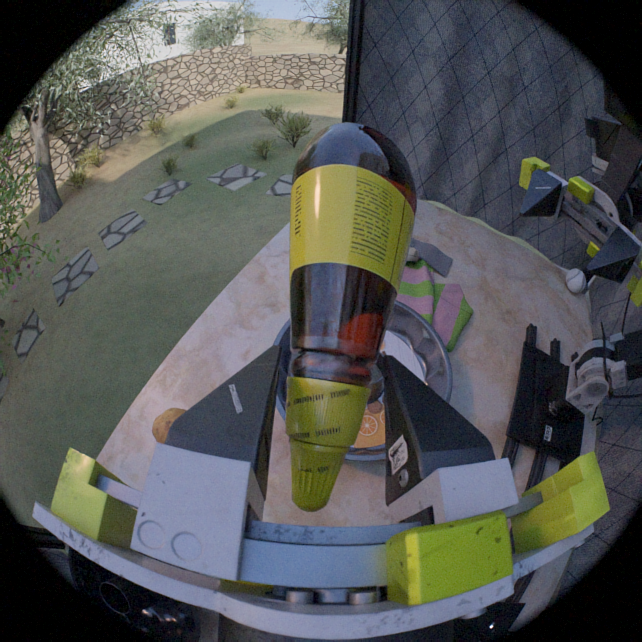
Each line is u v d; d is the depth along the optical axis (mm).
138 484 316
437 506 51
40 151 1679
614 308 433
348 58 496
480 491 50
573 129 372
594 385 262
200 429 67
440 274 588
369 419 404
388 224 114
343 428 99
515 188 590
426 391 95
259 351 467
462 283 576
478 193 672
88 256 1743
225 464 52
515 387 433
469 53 382
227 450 64
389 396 104
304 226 115
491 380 443
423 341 450
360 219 108
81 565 153
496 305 545
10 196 673
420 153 665
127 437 358
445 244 652
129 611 115
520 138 483
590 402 281
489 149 554
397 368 108
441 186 728
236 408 77
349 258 106
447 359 405
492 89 423
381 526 55
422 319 447
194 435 65
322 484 97
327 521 315
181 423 68
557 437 336
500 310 537
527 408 382
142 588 166
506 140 518
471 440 72
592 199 142
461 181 671
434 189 740
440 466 65
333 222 108
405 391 95
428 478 59
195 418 71
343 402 101
